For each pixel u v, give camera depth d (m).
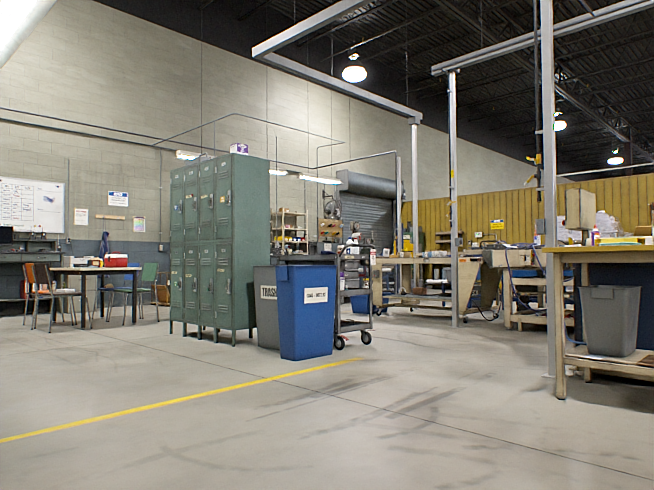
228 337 4.975
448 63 5.673
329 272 3.968
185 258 5.043
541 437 2.083
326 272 3.944
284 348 3.809
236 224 4.473
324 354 3.939
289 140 11.832
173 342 4.679
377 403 2.603
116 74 8.779
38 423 2.309
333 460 1.854
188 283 4.990
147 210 9.138
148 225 9.144
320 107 12.664
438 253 6.354
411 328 5.568
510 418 2.339
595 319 2.648
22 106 7.674
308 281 3.805
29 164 7.723
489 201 12.825
